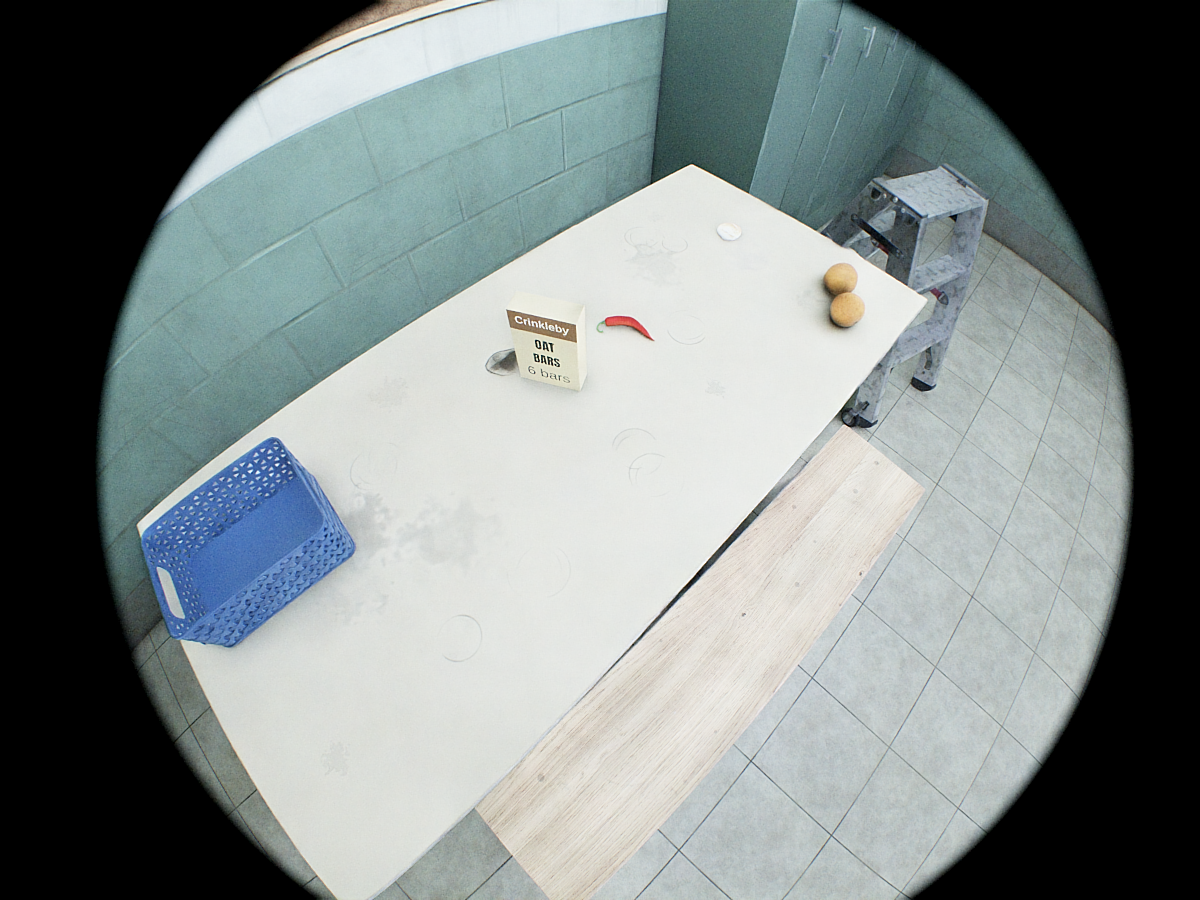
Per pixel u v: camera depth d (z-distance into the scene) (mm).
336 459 770
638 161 1657
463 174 1189
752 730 1236
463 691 608
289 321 1092
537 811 775
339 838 509
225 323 964
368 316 1266
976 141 2168
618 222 1105
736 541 1035
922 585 1445
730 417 837
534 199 1432
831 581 996
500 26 961
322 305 1135
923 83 2029
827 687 1293
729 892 1040
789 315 970
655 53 1346
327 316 1167
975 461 1684
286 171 857
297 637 628
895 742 1218
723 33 1186
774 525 1056
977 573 1467
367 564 686
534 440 800
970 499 1604
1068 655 1322
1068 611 1398
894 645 1352
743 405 851
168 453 1028
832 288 979
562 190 1491
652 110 1522
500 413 825
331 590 664
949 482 1635
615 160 1570
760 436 820
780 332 945
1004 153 2082
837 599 977
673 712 865
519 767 809
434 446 788
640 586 686
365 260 1147
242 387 1098
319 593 661
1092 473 1683
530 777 802
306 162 877
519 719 595
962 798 1131
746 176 1477
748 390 869
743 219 1133
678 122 1513
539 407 834
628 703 870
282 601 634
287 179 871
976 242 1360
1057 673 1295
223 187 774
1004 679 1296
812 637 938
